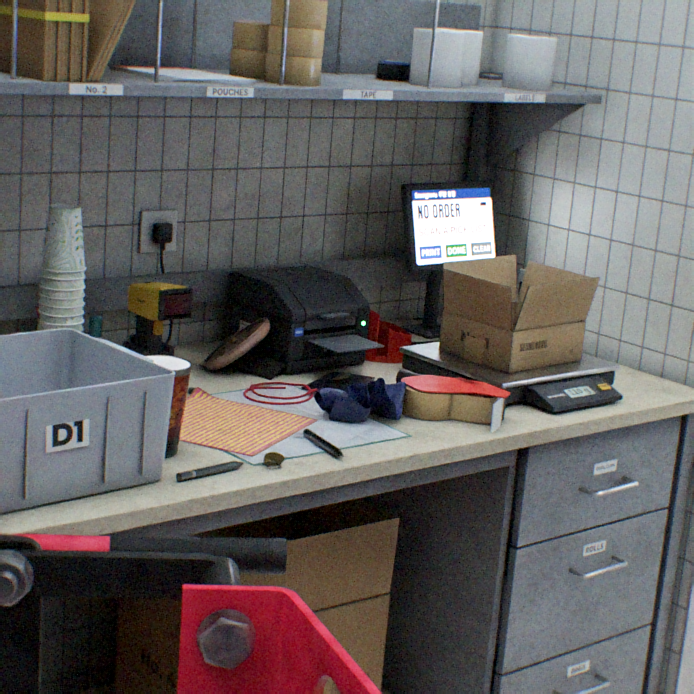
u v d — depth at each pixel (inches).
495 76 128.09
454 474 98.59
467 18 126.76
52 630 114.62
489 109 128.61
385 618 107.55
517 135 126.67
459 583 108.40
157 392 82.40
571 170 124.52
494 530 104.95
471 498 106.48
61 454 78.99
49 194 104.96
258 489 85.53
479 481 105.65
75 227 96.68
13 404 75.91
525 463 103.08
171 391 83.21
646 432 111.40
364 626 106.38
